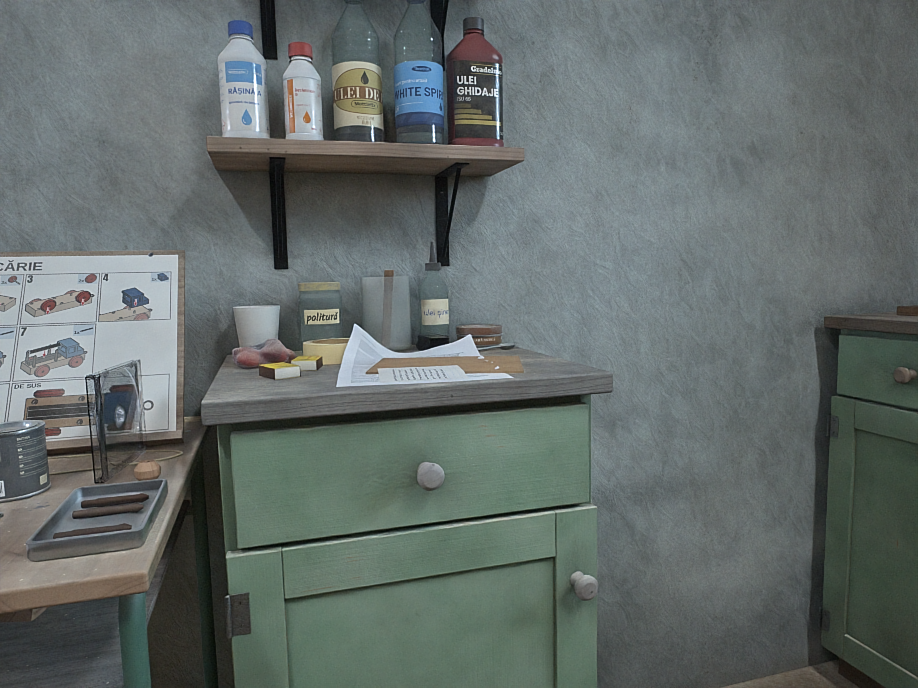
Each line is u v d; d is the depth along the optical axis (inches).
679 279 53.79
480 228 48.40
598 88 49.98
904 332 49.90
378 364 35.92
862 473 55.27
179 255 39.89
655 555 55.90
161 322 37.65
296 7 43.17
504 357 37.81
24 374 34.57
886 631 53.86
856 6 56.11
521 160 41.79
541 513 33.00
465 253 48.26
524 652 33.77
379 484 30.27
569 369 33.63
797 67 55.00
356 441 29.75
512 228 49.12
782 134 55.26
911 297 61.29
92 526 23.32
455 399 30.21
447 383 30.17
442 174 45.89
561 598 33.71
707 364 55.44
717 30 52.44
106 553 21.32
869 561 55.07
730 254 54.98
